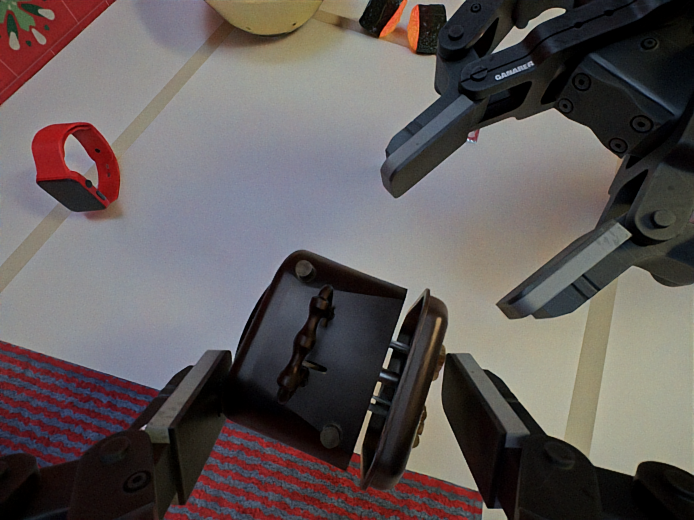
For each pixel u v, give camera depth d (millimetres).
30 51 360
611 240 91
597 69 102
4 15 330
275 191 317
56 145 247
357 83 368
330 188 318
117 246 295
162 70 374
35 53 365
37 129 343
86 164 327
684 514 52
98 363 259
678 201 89
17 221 304
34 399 246
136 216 306
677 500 55
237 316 273
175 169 325
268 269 288
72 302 277
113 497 54
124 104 356
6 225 303
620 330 269
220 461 232
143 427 75
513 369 258
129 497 54
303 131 343
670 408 248
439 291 281
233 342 265
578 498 55
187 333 268
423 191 317
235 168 326
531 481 58
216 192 316
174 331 268
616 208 109
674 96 95
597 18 99
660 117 96
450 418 102
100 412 243
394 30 399
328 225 303
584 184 320
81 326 269
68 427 239
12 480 57
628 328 270
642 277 286
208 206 310
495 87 108
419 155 110
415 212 309
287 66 377
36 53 366
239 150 334
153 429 71
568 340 266
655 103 97
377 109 354
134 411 243
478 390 85
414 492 225
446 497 224
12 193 315
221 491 225
